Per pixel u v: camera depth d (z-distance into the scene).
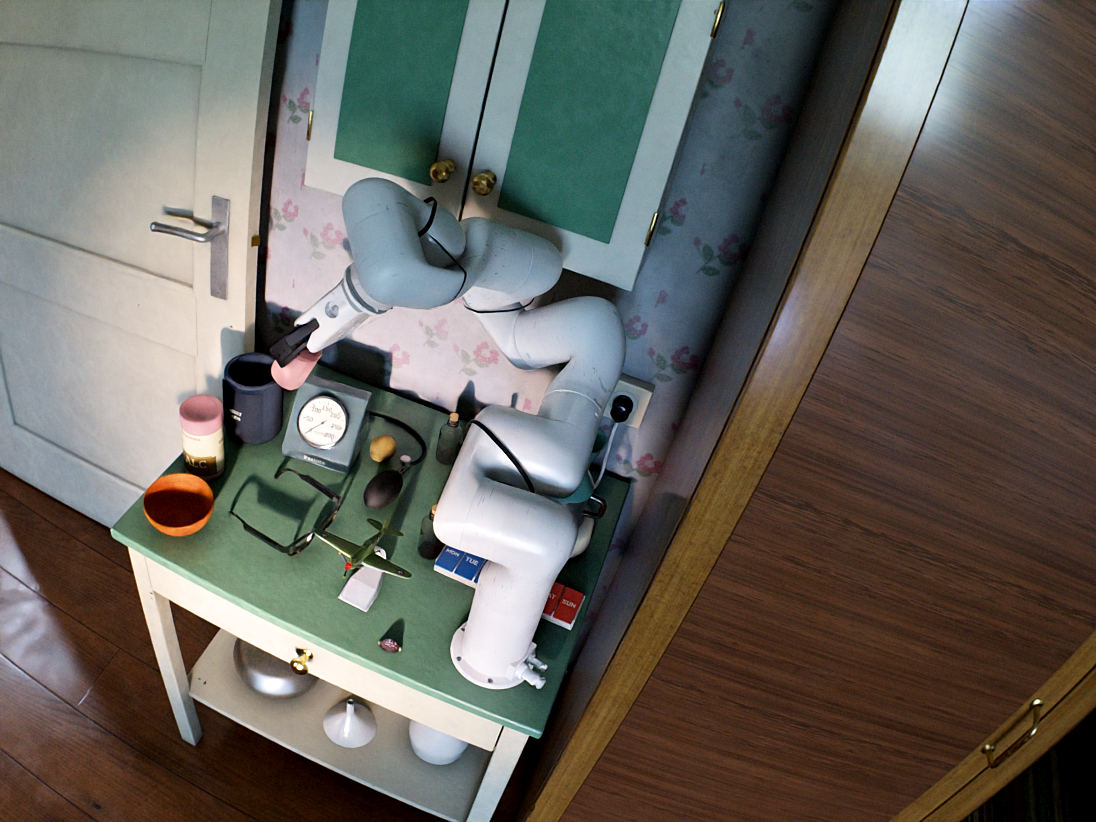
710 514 0.789
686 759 1.037
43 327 1.631
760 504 0.761
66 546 1.905
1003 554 0.706
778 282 0.701
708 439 0.837
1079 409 0.598
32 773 1.386
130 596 1.857
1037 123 0.485
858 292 0.614
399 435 1.472
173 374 1.594
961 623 0.769
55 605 1.754
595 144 1.020
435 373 1.531
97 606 1.799
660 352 1.367
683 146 1.117
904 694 0.853
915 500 0.705
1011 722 0.837
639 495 1.553
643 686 0.971
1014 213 0.531
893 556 0.748
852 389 0.664
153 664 1.730
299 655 1.173
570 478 1.007
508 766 1.183
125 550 1.962
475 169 1.092
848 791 0.992
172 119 1.238
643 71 0.944
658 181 1.028
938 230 0.563
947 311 0.597
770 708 0.928
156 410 1.675
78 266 1.469
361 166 1.136
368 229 0.810
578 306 1.072
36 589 1.767
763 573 0.808
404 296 0.835
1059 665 0.761
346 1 0.989
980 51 0.472
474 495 0.951
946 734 0.874
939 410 0.647
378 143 1.104
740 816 1.094
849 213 0.583
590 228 1.092
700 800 1.092
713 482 0.766
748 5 0.999
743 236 1.207
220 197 1.292
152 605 1.261
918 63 0.498
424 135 1.079
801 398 0.688
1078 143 0.479
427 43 0.997
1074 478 0.635
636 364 1.394
